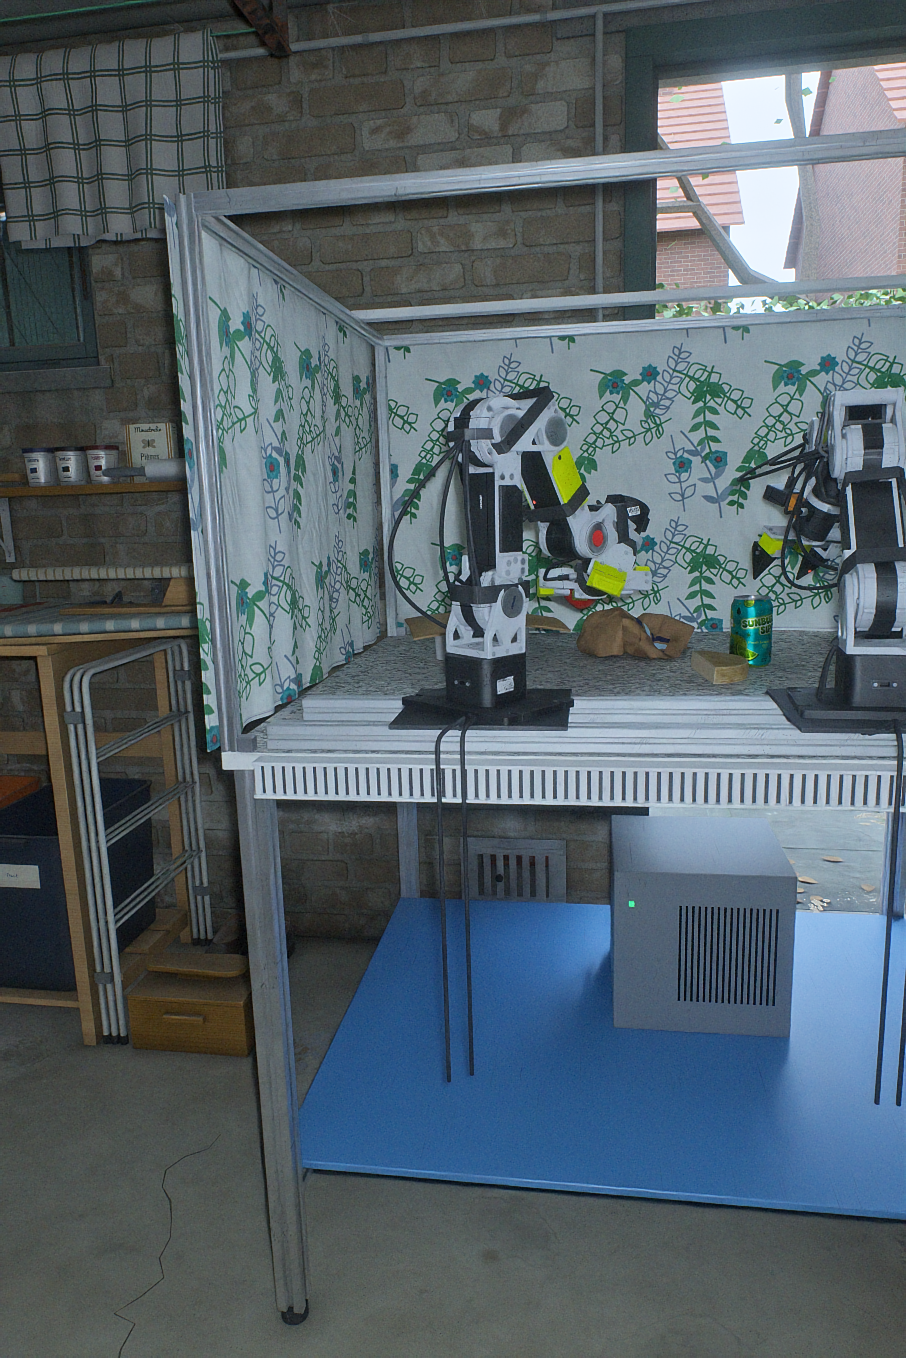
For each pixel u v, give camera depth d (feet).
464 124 6.437
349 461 5.716
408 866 6.829
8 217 5.203
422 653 5.794
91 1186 5.080
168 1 6.336
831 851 9.402
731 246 34.931
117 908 6.568
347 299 6.811
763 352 5.919
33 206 5.161
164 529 7.410
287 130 6.646
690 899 4.876
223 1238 4.690
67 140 5.049
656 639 5.535
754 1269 4.400
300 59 6.521
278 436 4.347
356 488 5.969
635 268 6.358
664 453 6.134
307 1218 4.803
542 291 6.555
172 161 5.002
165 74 4.906
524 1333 4.103
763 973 4.895
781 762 3.288
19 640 5.883
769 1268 4.403
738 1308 4.194
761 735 3.328
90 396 7.300
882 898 6.378
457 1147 4.195
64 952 6.448
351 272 6.753
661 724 3.440
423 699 3.767
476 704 3.611
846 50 6.046
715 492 6.117
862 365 5.838
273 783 3.526
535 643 6.041
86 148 5.079
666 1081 4.615
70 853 6.131
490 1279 4.392
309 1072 6.032
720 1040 4.944
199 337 3.317
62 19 6.524
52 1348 4.105
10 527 7.614
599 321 6.463
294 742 3.616
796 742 3.330
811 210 36.526
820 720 3.341
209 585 3.499
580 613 6.440
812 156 2.902
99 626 5.948
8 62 5.055
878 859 9.162
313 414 4.941
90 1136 5.485
